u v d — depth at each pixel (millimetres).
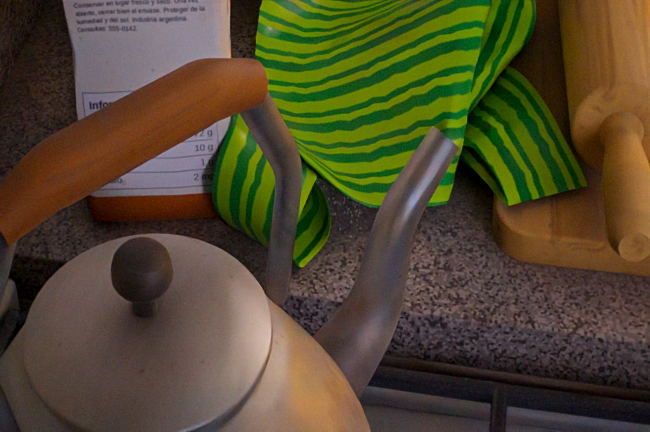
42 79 758
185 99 400
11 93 749
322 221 669
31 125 728
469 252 662
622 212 599
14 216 373
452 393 611
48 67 767
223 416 424
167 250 467
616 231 599
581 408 603
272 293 486
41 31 793
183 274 456
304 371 466
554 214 655
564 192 667
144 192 655
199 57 611
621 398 644
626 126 646
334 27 744
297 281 646
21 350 456
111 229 670
